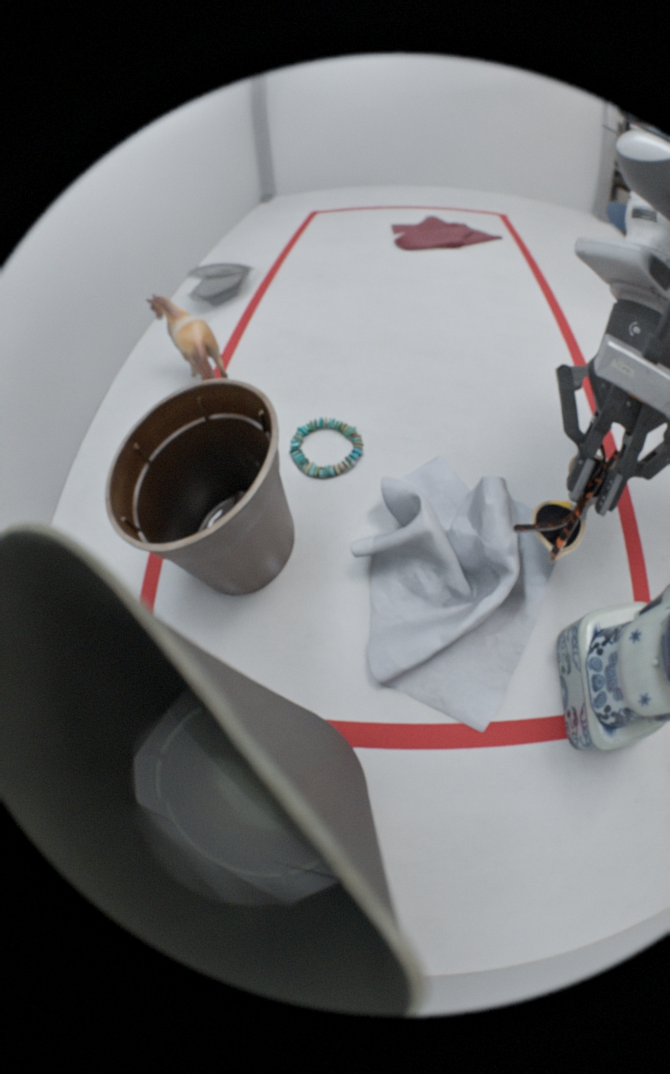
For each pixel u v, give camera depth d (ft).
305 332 1.899
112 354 1.788
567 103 1.502
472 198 3.081
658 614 0.770
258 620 1.282
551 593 1.310
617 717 0.879
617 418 0.912
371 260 2.263
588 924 0.703
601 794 0.997
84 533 1.427
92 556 0.314
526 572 1.332
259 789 0.795
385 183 3.318
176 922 0.317
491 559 1.131
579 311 2.035
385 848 0.960
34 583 0.426
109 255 1.358
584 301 2.100
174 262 2.141
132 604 0.296
